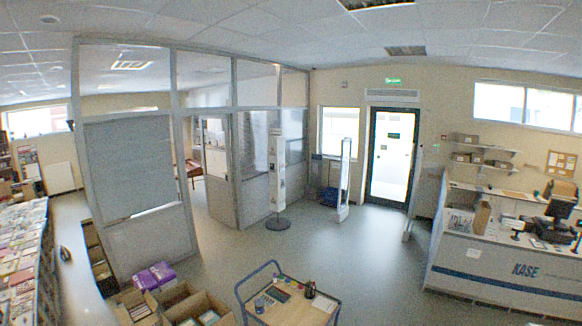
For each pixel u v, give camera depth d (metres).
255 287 2.420
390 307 1.982
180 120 2.604
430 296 2.016
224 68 4.262
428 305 1.896
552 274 1.121
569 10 0.597
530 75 2.131
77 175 5.209
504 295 1.468
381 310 1.962
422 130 3.560
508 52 1.717
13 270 1.195
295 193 5.006
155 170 2.475
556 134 2.007
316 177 5.055
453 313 1.697
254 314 1.219
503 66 2.276
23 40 1.051
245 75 5.258
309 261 2.910
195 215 4.252
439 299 1.939
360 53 3.041
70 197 4.718
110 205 2.052
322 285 2.436
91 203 1.835
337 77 4.378
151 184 2.453
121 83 4.357
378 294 2.199
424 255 2.780
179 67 3.689
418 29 1.800
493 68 2.511
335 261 2.881
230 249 3.183
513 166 2.599
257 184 3.957
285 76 5.174
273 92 5.500
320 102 4.754
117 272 2.084
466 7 1.141
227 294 2.283
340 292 2.300
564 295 1.002
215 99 7.052
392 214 4.160
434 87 3.258
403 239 3.200
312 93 4.827
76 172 5.175
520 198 2.325
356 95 4.217
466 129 3.052
